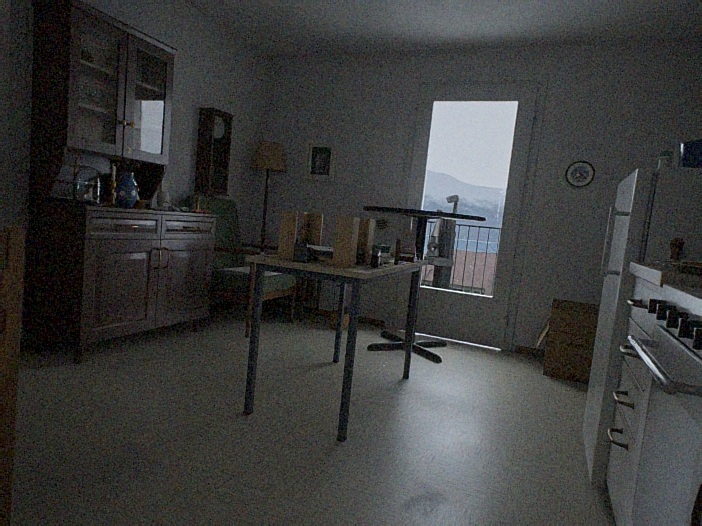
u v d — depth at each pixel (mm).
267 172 4518
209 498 1605
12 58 2588
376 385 2838
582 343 3294
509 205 3905
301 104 4607
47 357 2780
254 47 4485
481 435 2300
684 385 828
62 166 2898
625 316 1776
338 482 1773
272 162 4388
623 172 3617
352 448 2041
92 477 1664
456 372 3249
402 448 2086
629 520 1239
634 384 1482
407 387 2857
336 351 3187
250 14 3761
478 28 3597
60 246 2668
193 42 3774
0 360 1173
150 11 3371
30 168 2734
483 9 3283
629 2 3018
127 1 3195
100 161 3126
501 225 3937
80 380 2490
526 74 3839
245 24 3976
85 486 1611
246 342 3463
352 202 4455
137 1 3265
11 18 2562
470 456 2078
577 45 3695
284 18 3768
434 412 2520
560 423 2551
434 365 3358
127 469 1730
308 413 2349
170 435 2002
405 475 1869
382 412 2451
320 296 4627
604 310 2105
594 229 3707
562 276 3807
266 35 4176
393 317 4343
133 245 2896
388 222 4323
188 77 3770
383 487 1771
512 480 1916
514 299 3940
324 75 4502
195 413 2230
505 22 3453
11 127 2623
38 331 2767
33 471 1670
